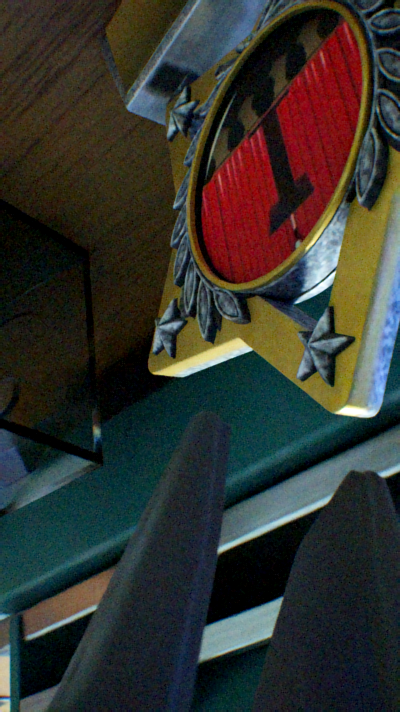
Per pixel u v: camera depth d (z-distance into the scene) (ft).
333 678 0.205
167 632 0.172
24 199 0.841
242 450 0.860
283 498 0.834
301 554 0.256
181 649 0.170
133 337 1.066
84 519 1.009
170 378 0.993
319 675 0.213
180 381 0.961
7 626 1.093
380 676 0.186
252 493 0.887
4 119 0.755
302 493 0.819
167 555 0.187
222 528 0.879
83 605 0.999
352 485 0.237
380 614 0.200
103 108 0.758
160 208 0.876
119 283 0.971
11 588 1.072
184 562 0.188
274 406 0.847
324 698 0.207
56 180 0.825
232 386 0.899
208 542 0.197
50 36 0.690
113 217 0.878
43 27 0.682
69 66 0.717
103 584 0.985
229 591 0.984
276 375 0.858
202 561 0.192
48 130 0.772
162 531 0.192
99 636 0.167
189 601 0.180
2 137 0.772
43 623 1.042
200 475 0.211
